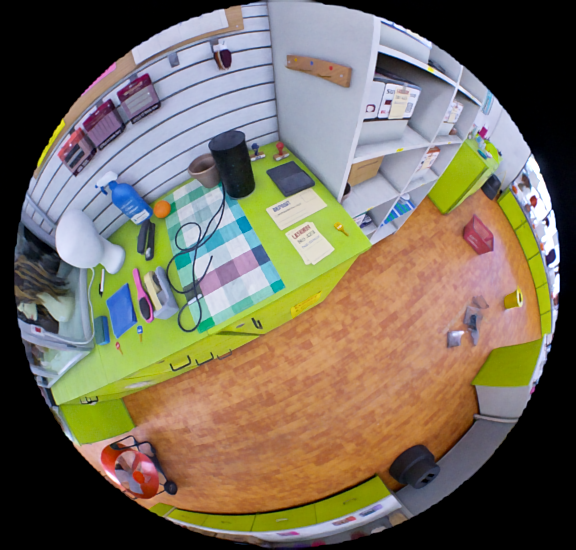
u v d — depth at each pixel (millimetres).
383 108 317
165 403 1172
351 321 1360
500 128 860
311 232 526
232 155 412
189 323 461
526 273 1331
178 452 1004
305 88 344
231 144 465
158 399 1180
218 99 407
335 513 536
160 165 516
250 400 1201
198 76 295
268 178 603
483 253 1407
